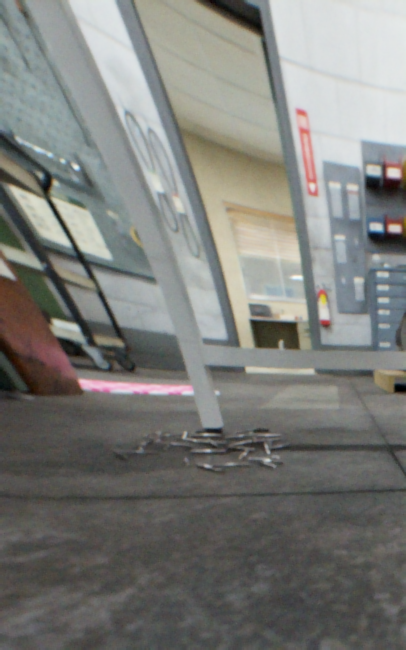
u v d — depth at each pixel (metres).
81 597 0.409
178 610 0.386
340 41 4.178
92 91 0.968
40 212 4.323
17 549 0.502
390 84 4.272
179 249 4.442
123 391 2.064
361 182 4.416
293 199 4.553
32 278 4.334
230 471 0.845
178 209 4.319
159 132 4.213
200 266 4.497
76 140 4.202
